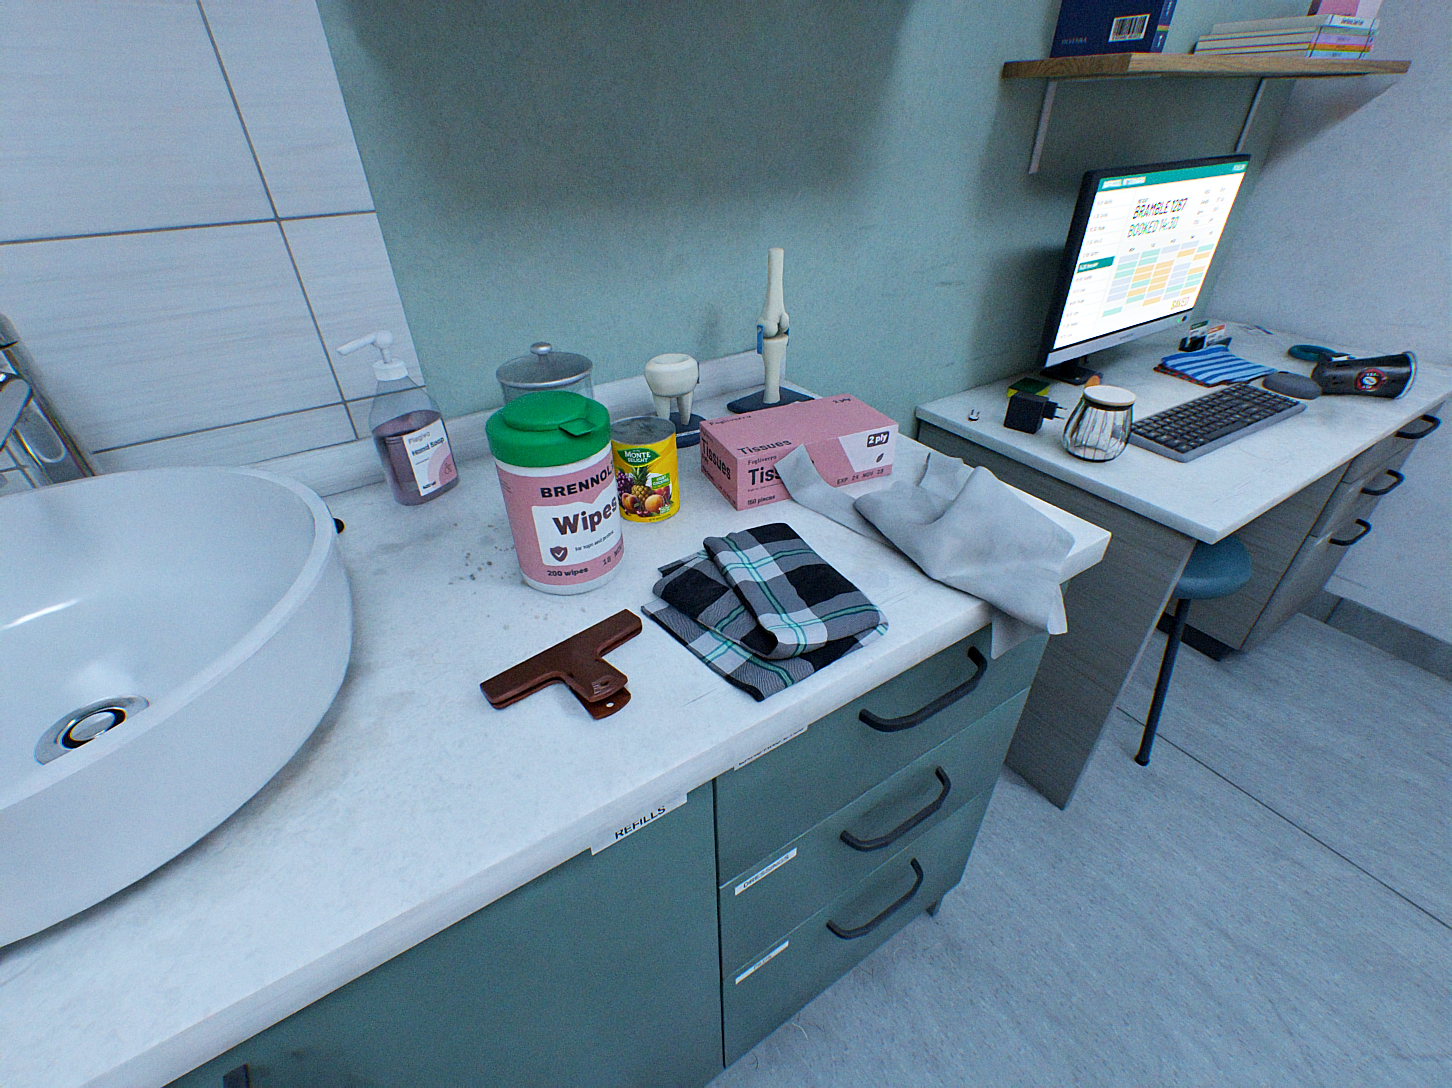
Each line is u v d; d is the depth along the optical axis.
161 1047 0.337
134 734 0.330
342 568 0.493
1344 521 1.557
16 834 0.307
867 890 0.890
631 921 0.580
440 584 0.657
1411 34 1.410
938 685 0.698
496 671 0.554
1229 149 1.566
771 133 0.921
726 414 1.004
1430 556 1.649
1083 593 1.191
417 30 0.664
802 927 0.821
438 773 0.469
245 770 0.399
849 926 0.922
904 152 1.059
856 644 0.558
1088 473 1.112
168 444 0.708
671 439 0.708
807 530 0.726
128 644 0.556
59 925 0.386
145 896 0.399
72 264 0.605
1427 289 1.508
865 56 0.943
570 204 0.821
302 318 0.720
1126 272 1.260
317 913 0.389
